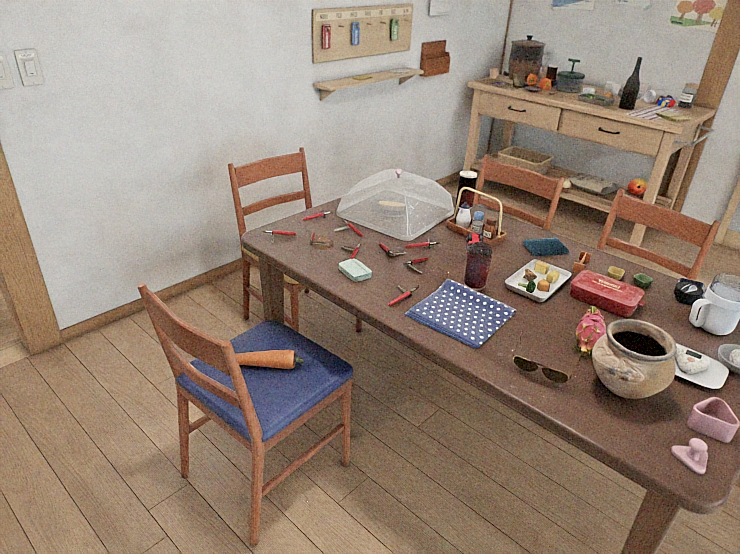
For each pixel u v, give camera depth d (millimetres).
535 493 1945
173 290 2884
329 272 1732
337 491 1918
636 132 3273
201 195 2796
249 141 2885
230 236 3035
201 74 2545
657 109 3408
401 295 1604
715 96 3453
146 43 2312
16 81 2024
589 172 4195
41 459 1982
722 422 1171
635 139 3291
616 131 3350
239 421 1559
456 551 1746
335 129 3309
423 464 2034
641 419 1238
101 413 2183
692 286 1660
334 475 1975
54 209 2296
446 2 3562
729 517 1894
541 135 4356
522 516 1864
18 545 1703
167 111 2493
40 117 2127
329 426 2174
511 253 1891
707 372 1373
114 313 2681
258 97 2821
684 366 1357
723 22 3293
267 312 2060
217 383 1475
